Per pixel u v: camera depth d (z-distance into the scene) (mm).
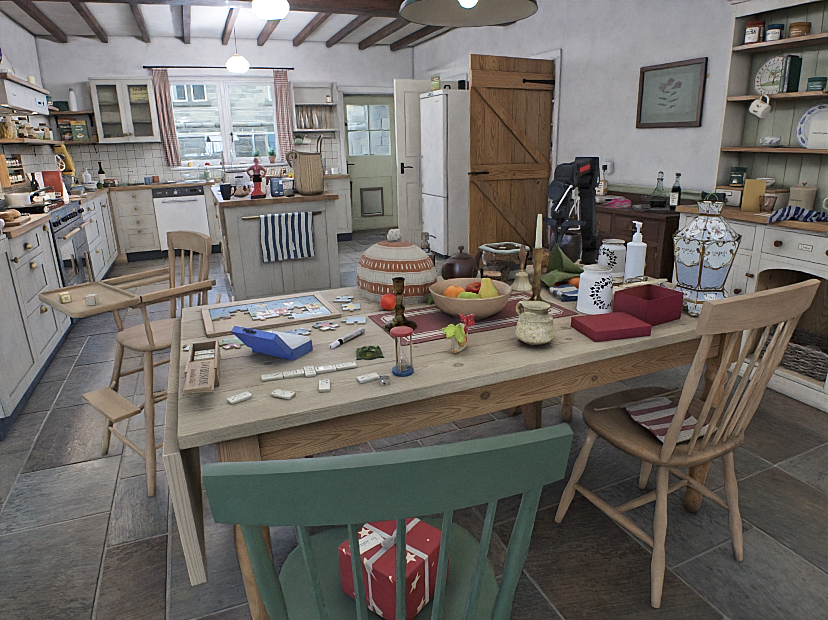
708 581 1526
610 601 1475
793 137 2850
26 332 2730
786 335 1309
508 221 4951
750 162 3113
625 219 3600
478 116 4541
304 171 3993
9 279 2602
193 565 1043
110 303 1767
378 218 8256
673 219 3284
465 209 5916
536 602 1482
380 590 908
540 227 1598
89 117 6067
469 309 1482
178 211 6309
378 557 926
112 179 5978
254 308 1687
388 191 8208
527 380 1337
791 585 1490
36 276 3045
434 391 1159
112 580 1570
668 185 3766
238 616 1449
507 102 4624
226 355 1335
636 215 3475
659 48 3648
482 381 1204
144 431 2443
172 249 2250
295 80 6980
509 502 1918
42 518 1842
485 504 1911
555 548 1686
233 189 3952
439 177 5775
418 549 944
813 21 2645
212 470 574
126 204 6070
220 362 1291
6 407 2324
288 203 3980
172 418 1093
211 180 6631
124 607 1472
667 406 1646
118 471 2133
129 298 1875
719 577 1538
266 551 654
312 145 7298
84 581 1563
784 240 2560
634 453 1435
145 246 6281
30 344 2760
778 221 2552
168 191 6201
